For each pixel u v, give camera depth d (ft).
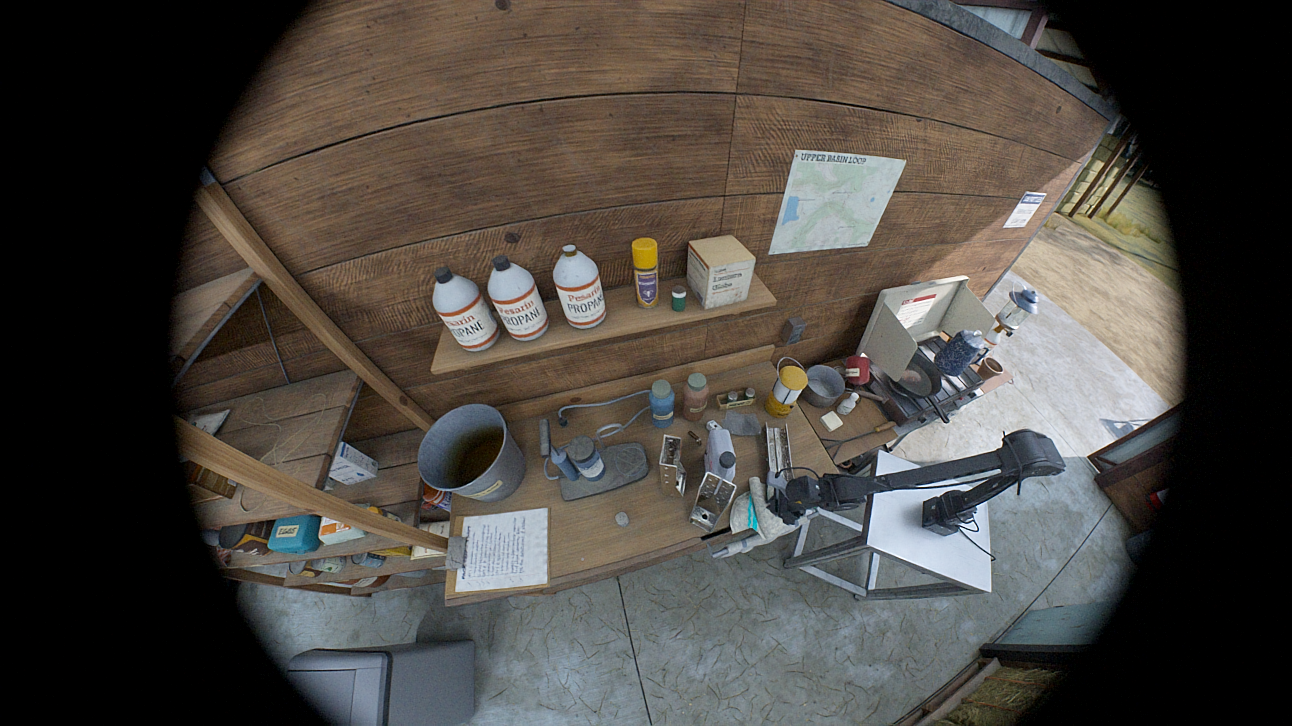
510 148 1.647
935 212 3.124
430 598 4.199
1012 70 1.934
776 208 2.545
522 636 4.013
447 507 3.436
